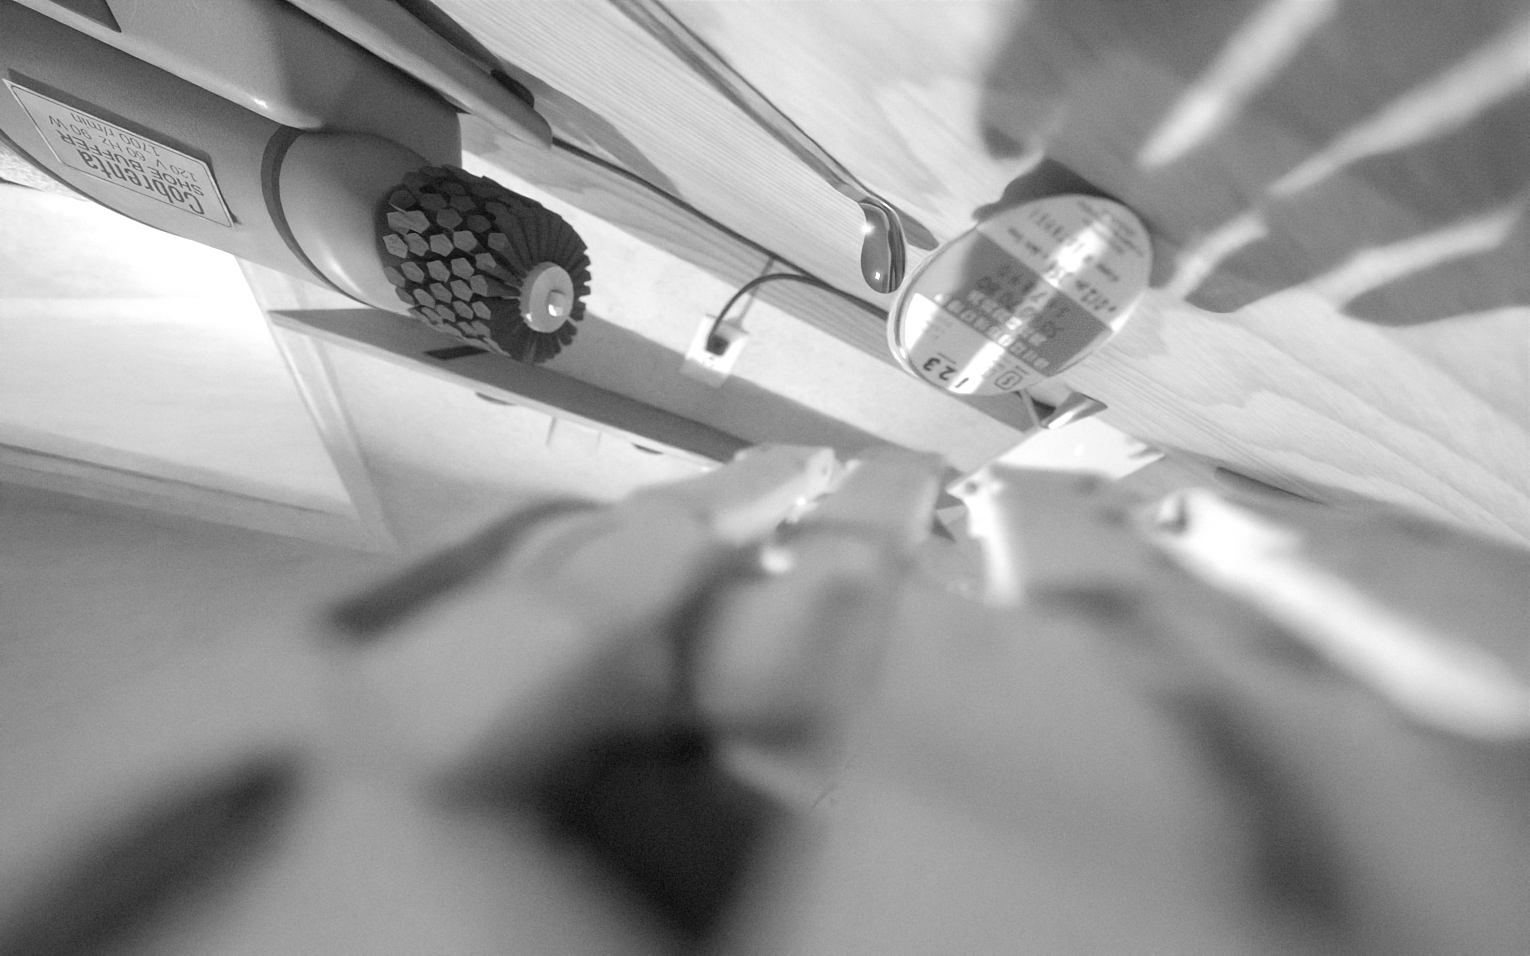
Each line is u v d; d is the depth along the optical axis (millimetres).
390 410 573
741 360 496
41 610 673
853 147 88
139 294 1531
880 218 116
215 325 1697
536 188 360
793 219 189
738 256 389
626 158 262
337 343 372
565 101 187
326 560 941
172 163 150
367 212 175
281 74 138
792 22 59
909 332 80
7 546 721
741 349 480
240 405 1398
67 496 763
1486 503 104
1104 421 359
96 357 1309
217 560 845
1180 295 79
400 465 670
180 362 1444
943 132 66
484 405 562
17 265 1258
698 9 67
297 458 1317
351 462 650
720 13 65
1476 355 55
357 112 163
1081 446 392
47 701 597
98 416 1146
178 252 1567
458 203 170
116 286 1468
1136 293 69
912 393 531
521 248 192
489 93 178
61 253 1321
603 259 406
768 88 81
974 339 79
